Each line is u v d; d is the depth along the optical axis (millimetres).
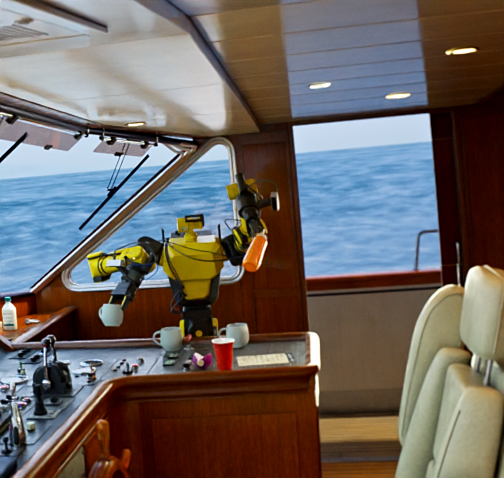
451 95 3809
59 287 4907
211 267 3871
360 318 5284
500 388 1709
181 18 1815
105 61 2202
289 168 4512
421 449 2013
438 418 1996
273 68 2756
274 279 4554
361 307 5281
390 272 5245
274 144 4536
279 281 4547
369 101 3850
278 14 1960
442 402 1939
